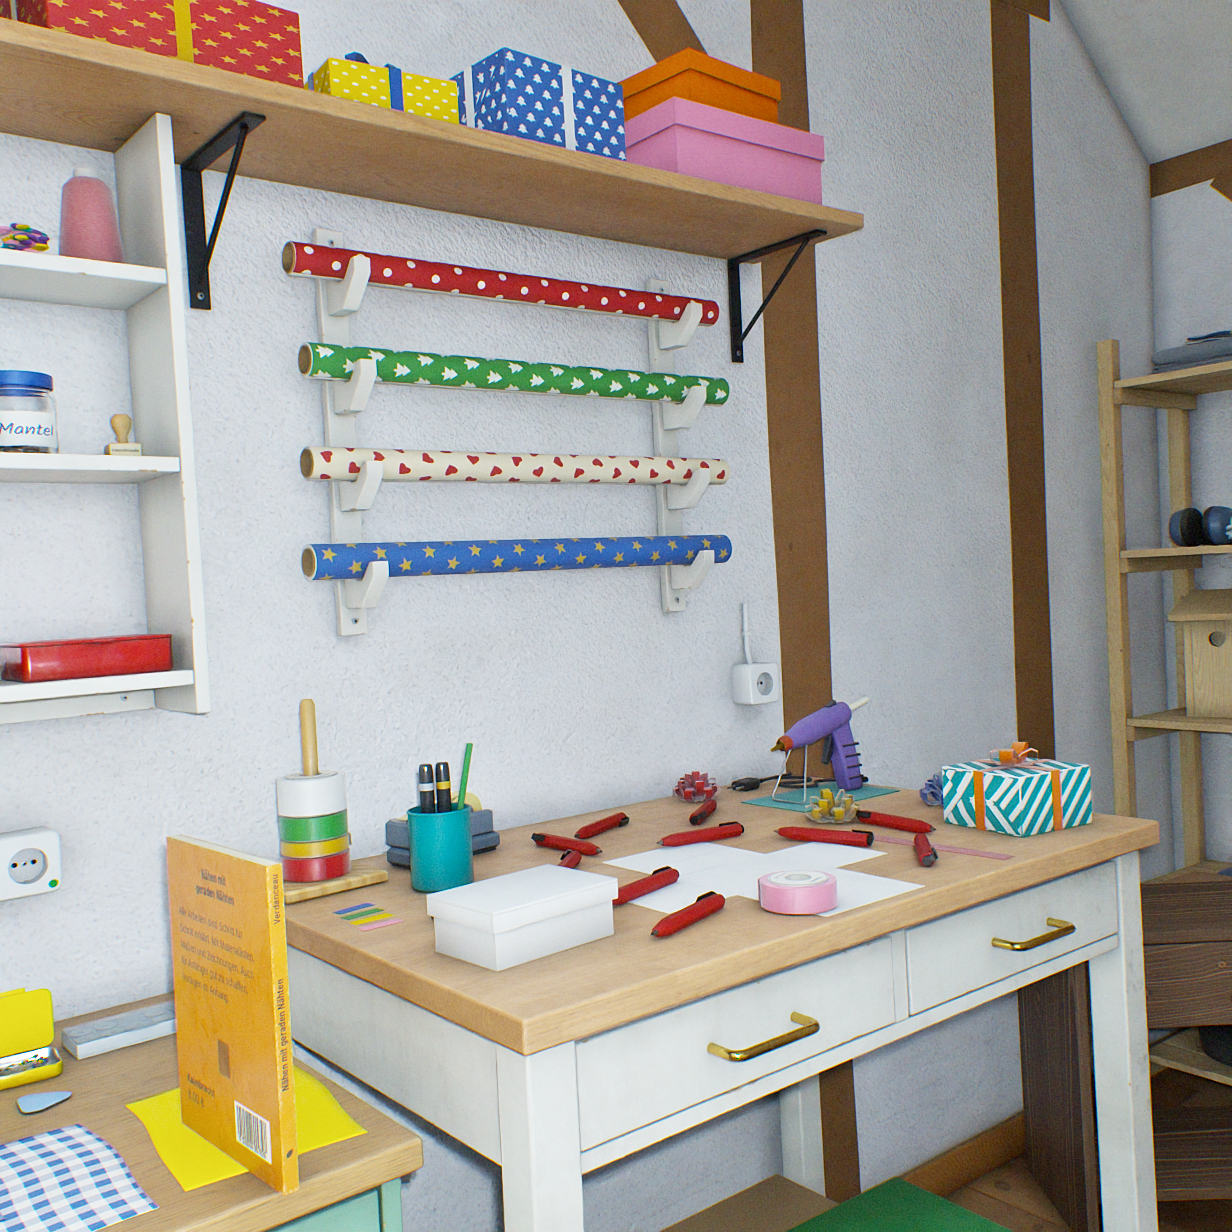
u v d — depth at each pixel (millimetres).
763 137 1787
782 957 1158
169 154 1327
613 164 1591
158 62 1232
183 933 1058
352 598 1577
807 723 1833
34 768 1378
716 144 1735
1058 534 2655
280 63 1336
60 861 1353
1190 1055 2655
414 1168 1023
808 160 1853
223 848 1010
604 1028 1026
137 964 1446
